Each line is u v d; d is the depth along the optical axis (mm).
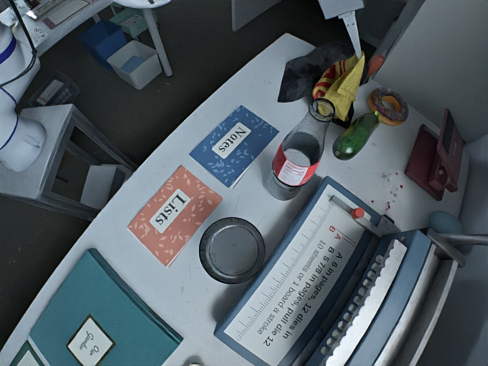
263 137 391
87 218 1051
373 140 401
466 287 242
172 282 311
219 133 393
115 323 266
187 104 1475
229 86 441
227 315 259
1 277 1015
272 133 394
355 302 226
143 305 285
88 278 287
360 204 309
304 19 1894
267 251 329
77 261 315
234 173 366
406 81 442
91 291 280
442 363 196
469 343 179
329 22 1896
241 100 428
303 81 424
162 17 1907
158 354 253
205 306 299
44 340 250
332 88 351
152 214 342
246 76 452
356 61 297
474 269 246
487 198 291
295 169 237
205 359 271
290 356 237
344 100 359
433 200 357
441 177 331
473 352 165
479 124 366
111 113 1459
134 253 324
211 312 296
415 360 164
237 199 357
